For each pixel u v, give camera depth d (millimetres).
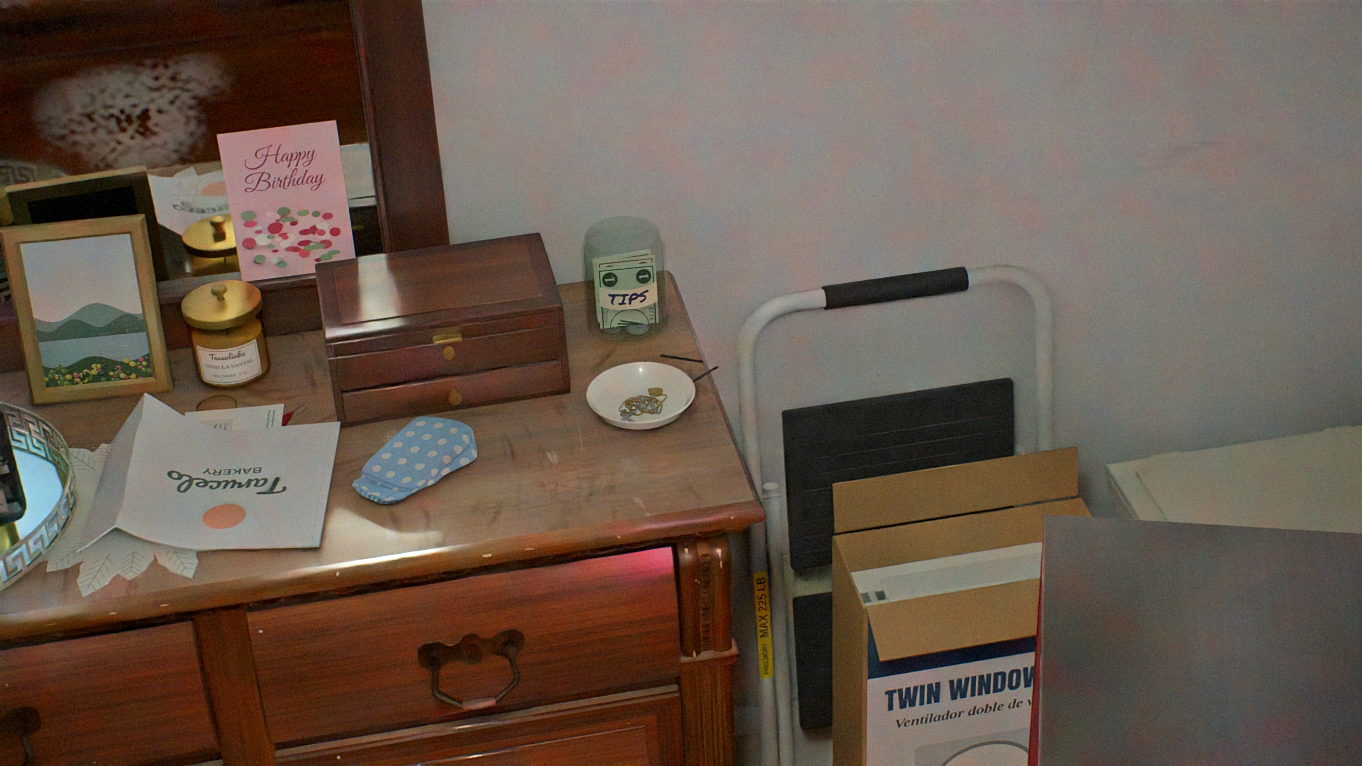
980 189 2520
